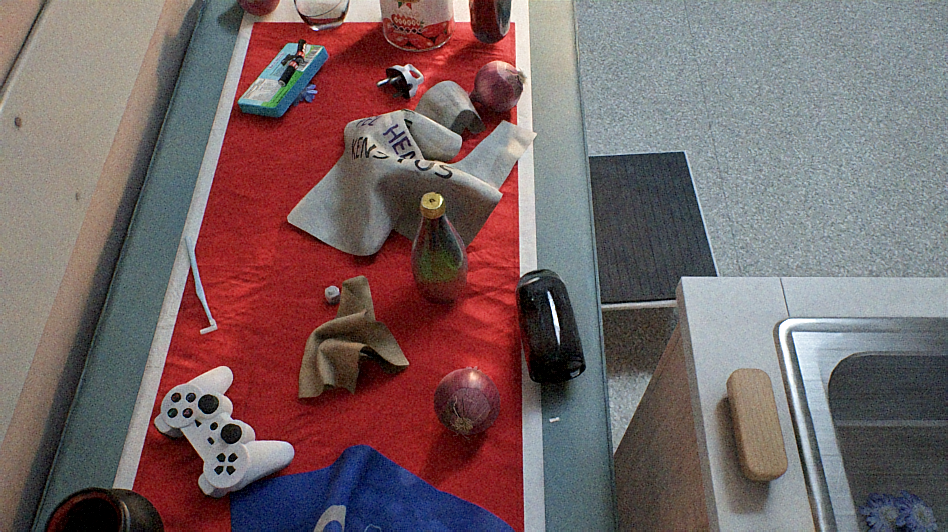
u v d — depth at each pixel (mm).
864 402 761
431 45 1179
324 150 1076
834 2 2289
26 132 822
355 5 1250
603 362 896
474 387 798
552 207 1018
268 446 811
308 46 1155
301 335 915
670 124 2024
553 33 1207
